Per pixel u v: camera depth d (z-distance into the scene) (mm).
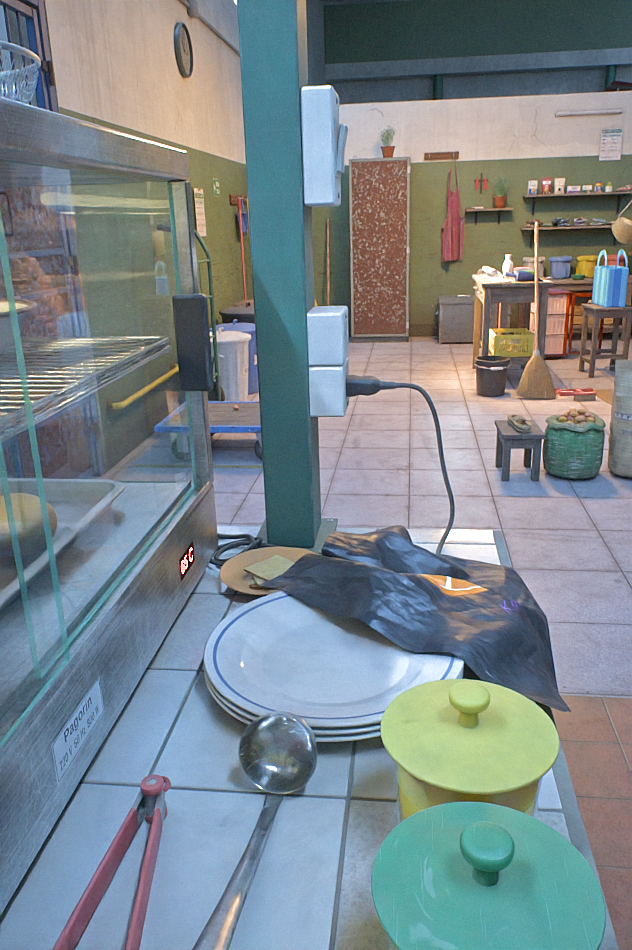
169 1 5168
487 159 7895
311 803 535
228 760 579
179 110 5409
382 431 4817
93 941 437
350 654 683
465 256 8230
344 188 8143
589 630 2464
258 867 483
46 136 477
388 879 377
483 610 720
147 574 670
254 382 5945
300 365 864
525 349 5812
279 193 806
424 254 8270
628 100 7580
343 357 859
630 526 3263
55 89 3550
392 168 7622
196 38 5814
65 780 513
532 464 3831
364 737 570
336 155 804
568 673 2238
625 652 2336
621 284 5944
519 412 5180
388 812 525
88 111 3899
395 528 885
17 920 451
